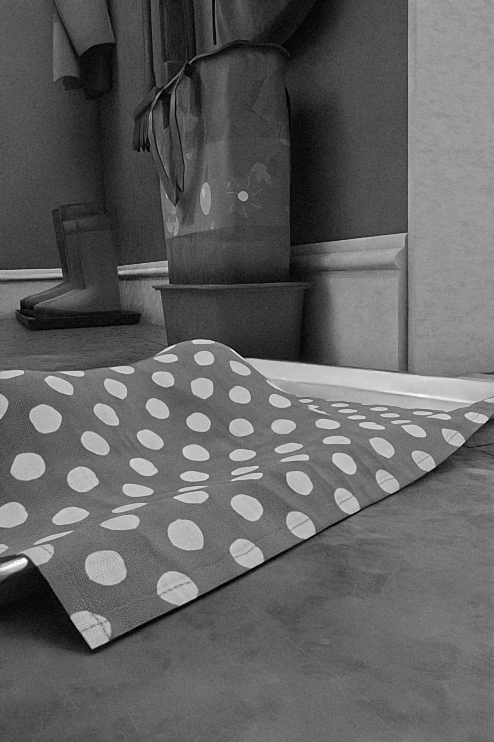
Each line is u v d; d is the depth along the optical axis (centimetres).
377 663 21.5
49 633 24.0
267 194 86.2
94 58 209.1
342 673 21.0
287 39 91.1
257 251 86.6
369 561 29.0
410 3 69.5
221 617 24.7
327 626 23.9
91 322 174.8
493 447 46.6
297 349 90.0
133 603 24.6
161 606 24.9
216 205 86.2
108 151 223.7
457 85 71.9
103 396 39.0
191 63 89.0
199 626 24.1
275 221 87.1
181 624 24.3
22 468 32.9
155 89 145.8
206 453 39.8
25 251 228.0
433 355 74.9
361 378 70.3
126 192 203.5
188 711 19.4
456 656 21.8
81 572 24.9
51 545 25.8
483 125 73.9
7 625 24.6
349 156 84.0
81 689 20.7
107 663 22.0
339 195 87.1
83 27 195.9
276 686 20.5
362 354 81.7
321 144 90.4
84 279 183.0
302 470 35.2
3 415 34.3
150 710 19.5
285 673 21.1
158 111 105.4
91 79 209.2
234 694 20.2
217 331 87.1
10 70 219.6
